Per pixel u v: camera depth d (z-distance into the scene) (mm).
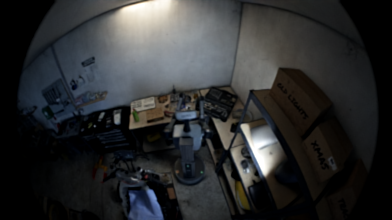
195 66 2009
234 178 1678
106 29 1109
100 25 1017
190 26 1499
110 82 1728
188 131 1339
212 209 1755
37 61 634
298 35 729
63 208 737
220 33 1666
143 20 1243
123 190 1011
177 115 1188
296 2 341
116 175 954
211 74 2195
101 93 1716
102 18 956
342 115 472
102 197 1619
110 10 928
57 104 1369
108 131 1789
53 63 909
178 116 1190
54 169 1567
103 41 1215
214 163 2197
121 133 1890
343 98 446
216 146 2400
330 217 209
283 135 632
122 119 1901
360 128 291
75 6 228
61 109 1521
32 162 1246
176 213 1525
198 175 1956
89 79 1510
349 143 339
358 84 278
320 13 266
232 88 2425
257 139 972
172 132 1393
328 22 300
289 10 662
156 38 1505
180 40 1628
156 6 1145
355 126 340
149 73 1874
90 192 1600
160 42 1568
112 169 961
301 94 571
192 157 1397
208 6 1302
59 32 481
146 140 2436
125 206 930
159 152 2484
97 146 1972
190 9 1298
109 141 1938
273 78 1306
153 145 2372
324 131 421
